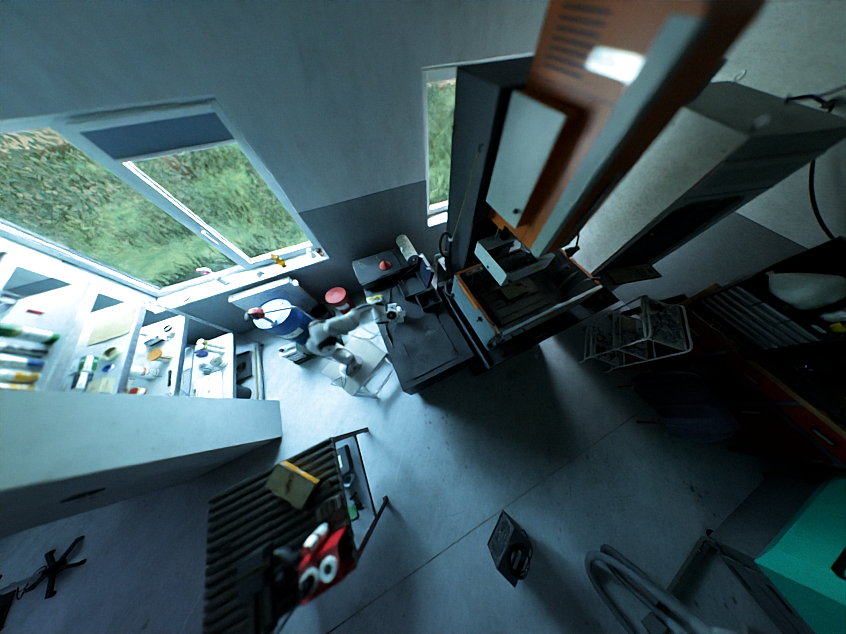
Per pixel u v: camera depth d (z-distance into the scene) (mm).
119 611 1522
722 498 1835
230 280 2081
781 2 1283
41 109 917
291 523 1145
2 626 1483
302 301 2484
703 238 1965
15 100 877
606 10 607
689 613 1033
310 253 2160
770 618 1479
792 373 1523
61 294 1233
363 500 1534
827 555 1210
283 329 2066
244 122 1205
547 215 1068
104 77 920
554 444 2040
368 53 1196
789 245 1583
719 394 2040
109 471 991
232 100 1122
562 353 2509
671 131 1136
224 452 1619
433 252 2996
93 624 1492
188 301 1954
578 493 1853
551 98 833
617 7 587
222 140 1322
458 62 1402
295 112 1261
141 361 1557
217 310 2189
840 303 1439
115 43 871
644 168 1288
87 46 852
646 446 2031
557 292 1943
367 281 2026
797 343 1463
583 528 1739
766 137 911
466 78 1014
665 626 1413
